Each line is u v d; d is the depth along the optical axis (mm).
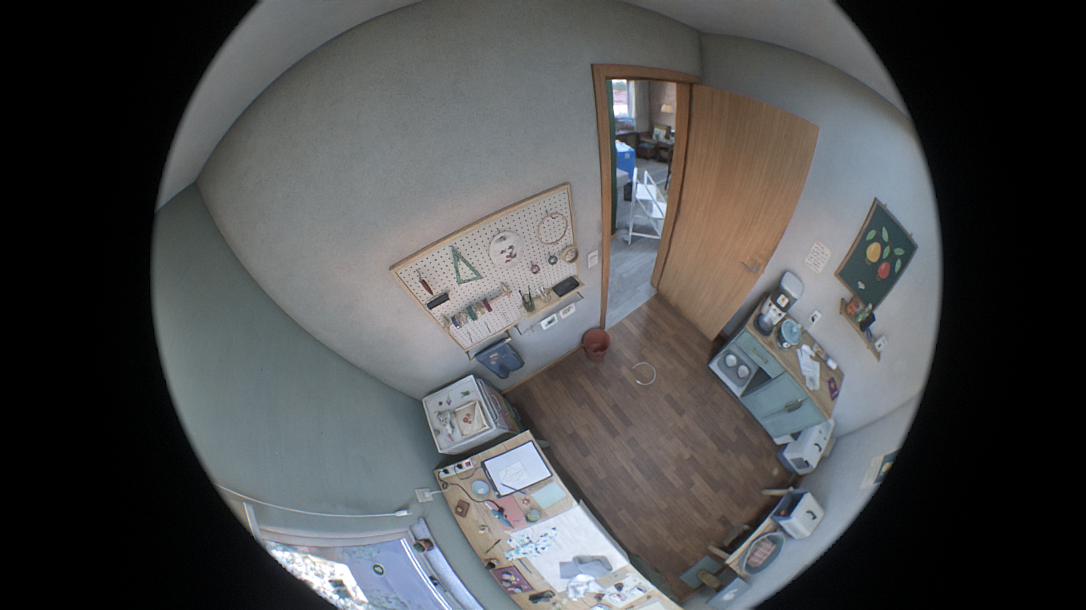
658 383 1741
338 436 497
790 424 785
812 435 604
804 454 540
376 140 497
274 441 193
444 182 706
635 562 581
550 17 467
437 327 1067
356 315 773
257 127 184
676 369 1785
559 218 1039
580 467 1374
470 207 814
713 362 1645
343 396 677
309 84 246
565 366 2032
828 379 614
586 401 1769
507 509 739
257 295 385
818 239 715
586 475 1317
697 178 1317
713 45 669
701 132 1086
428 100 511
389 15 250
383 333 903
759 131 732
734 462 1020
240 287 295
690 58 783
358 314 777
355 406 717
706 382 1616
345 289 689
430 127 569
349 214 569
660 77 796
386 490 506
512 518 698
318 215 497
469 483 853
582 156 922
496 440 1246
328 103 330
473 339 1226
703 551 496
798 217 816
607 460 1377
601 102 776
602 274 1536
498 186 822
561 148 851
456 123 604
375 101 421
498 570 432
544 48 551
